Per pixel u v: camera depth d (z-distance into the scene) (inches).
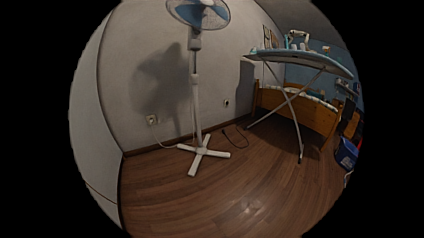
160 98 20.99
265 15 26.80
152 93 19.04
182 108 26.26
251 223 5.67
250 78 40.06
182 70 21.68
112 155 9.23
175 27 13.79
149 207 6.51
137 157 18.86
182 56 19.78
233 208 9.95
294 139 27.81
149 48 13.14
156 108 21.18
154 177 14.77
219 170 19.81
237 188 14.62
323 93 35.89
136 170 14.35
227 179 17.19
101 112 7.97
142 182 11.88
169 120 24.93
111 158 8.29
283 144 26.47
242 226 5.44
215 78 29.04
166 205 8.84
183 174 17.84
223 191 14.15
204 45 21.62
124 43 7.07
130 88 14.30
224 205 10.81
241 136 33.57
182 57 19.93
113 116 12.31
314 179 7.92
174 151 25.15
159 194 10.85
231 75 32.52
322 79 34.63
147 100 18.74
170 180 15.39
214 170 19.82
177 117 26.27
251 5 18.16
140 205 5.68
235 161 22.48
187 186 14.80
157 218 4.80
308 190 6.39
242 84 38.11
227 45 25.81
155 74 17.59
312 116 20.28
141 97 17.32
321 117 16.12
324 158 11.40
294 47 12.05
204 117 32.60
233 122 43.43
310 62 11.25
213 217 8.10
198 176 17.85
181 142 29.65
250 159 22.66
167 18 10.48
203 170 19.69
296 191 8.57
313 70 41.68
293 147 23.67
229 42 25.61
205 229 5.21
